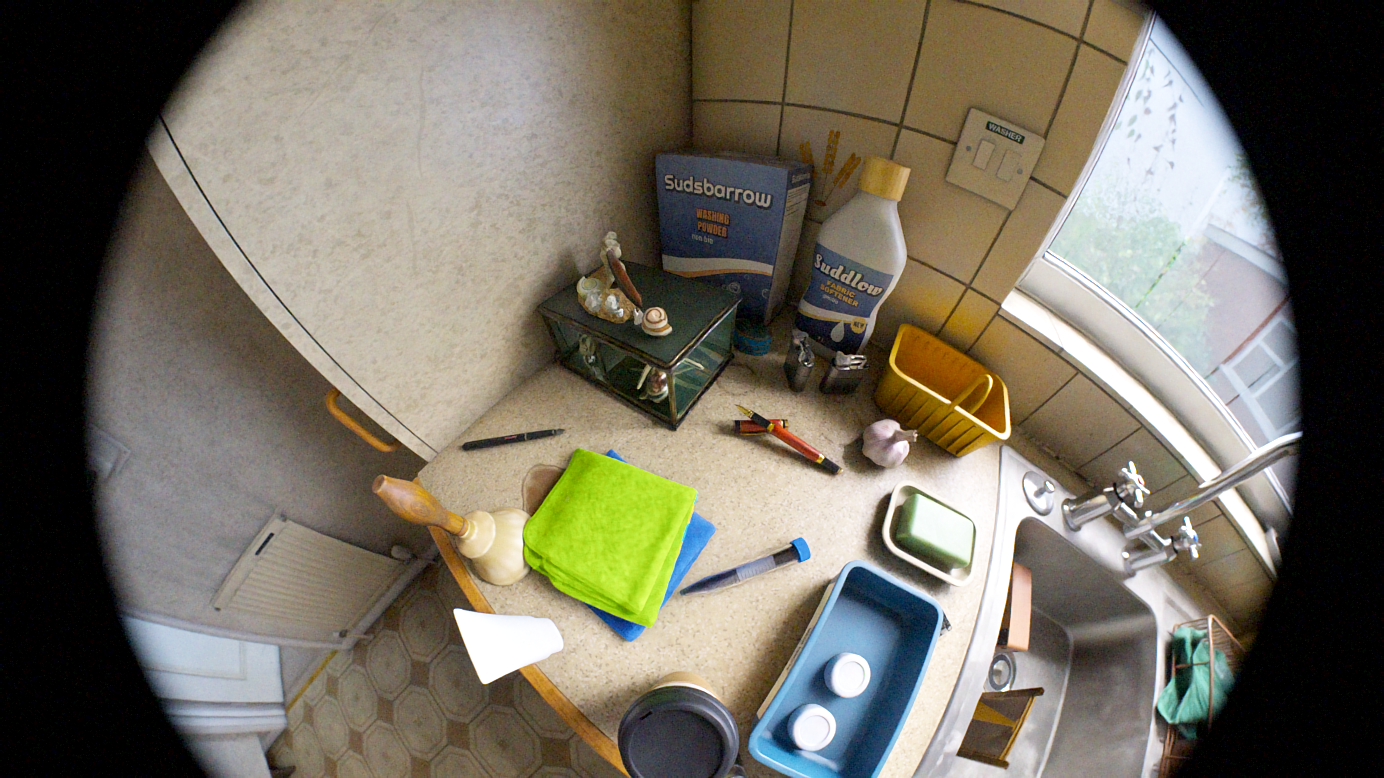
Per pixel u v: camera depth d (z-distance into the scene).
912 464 0.301
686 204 0.344
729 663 0.197
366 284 0.170
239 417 0.271
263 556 0.325
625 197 0.355
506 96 0.170
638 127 0.297
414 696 0.622
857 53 0.175
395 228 0.168
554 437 0.331
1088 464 0.242
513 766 0.542
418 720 0.565
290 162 0.070
